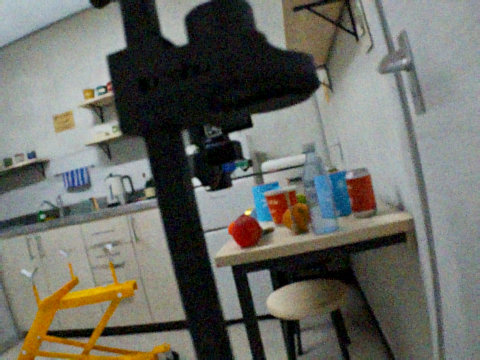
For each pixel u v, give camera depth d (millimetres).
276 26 2457
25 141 2846
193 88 365
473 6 340
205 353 400
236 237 835
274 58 375
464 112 431
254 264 826
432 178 604
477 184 434
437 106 515
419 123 613
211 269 421
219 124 554
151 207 2107
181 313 2115
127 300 2171
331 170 1555
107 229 2164
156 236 2112
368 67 872
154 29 398
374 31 695
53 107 2782
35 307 2303
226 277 2062
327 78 1667
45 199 2835
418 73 560
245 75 362
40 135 2817
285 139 2492
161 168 396
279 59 379
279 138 2499
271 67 373
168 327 2199
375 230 753
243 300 836
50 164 2808
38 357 2023
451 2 385
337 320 1095
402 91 659
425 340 796
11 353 2127
